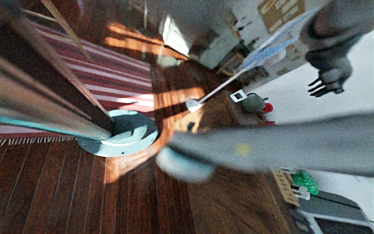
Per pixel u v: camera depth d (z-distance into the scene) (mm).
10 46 108
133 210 583
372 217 318
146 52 1282
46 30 721
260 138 79
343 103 358
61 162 506
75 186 499
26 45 123
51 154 499
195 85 1651
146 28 1533
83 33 886
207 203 478
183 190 799
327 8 137
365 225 208
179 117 1122
